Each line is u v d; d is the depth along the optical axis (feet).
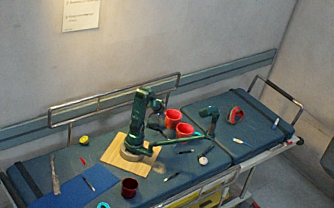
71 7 7.231
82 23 7.555
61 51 7.633
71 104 7.991
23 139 8.169
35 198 7.217
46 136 8.605
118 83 9.022
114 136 8.768
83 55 7.999
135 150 8.133
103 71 8.553
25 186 7.382
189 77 10.334
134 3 8.044
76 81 8.261
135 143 8.085
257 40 11.402
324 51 11.264
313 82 11.760
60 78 7.973
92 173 7.867
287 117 12.752
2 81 7.231
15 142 8.087
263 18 10.984
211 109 7.372
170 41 9.280
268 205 11.577
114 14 7.898
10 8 6.573
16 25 6.799
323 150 12.077
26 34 7.002
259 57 11.819
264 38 11.560
